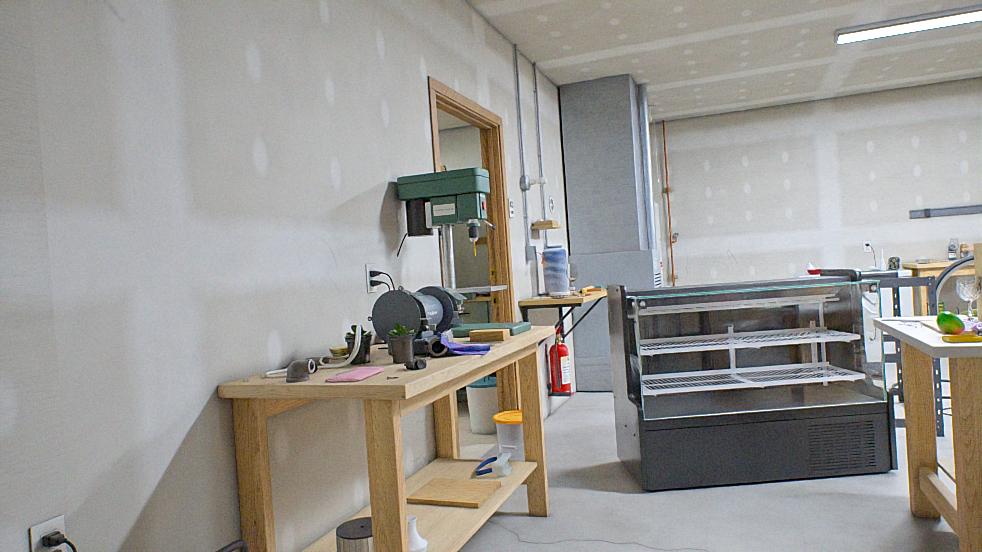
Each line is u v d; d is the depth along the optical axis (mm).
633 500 2989
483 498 2400
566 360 4768
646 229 5873
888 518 2605
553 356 4767
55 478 1369
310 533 2146
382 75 2777
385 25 2827
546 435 4241
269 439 1988
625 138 5437
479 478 2691
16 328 1313
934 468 2573
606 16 4116
